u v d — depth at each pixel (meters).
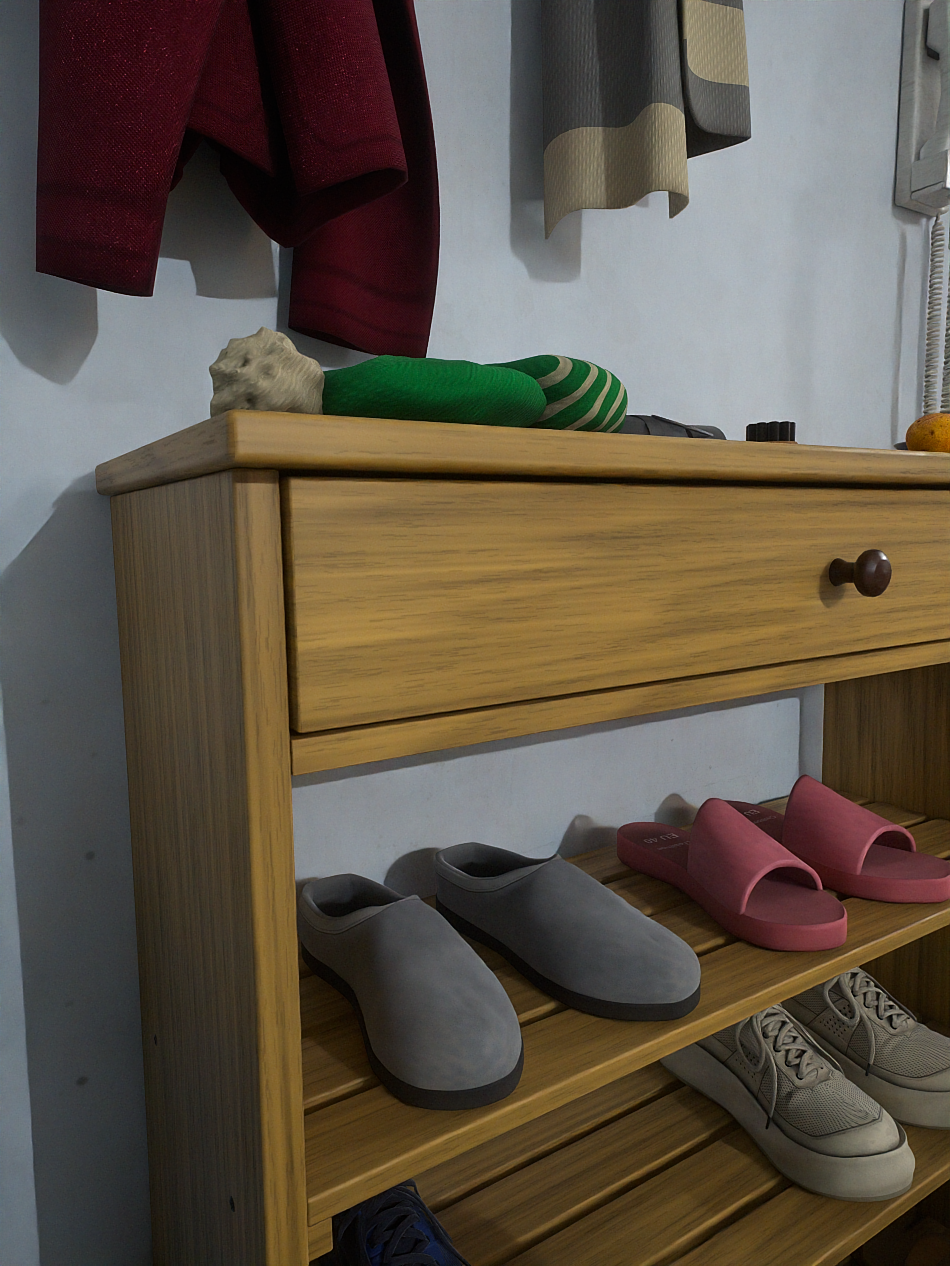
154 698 0.495
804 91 0.910
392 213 0.629
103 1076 0.607
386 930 0.525
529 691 0.429
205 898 0.430
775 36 0.879
